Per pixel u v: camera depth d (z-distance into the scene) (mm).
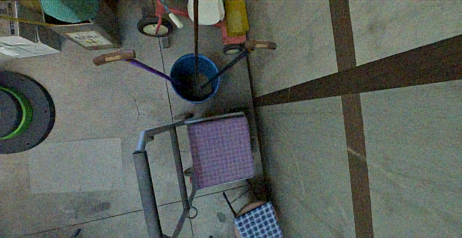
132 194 1269
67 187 1187
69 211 1192
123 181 1255
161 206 1310
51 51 1127
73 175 1192
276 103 998
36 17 1000
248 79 1414
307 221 865
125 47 1236
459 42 276
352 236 583
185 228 1348
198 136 832
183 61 984
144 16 1141
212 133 845
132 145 1261
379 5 389
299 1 659
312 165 751
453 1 275
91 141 1209
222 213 1401
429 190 351
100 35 1021
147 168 420
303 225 912
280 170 1096
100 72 1209
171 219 1326
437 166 332
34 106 1099
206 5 1030
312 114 697
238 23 1273
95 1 657
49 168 1163
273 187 1260
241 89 1405
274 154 1152
